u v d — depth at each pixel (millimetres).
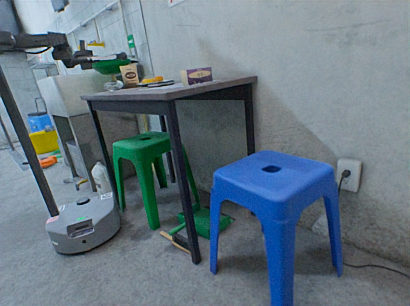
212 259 958
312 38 867
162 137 1371
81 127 1701
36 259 1190
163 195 1671
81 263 1125
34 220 1550
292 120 1029
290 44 928
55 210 1244
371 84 788
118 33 1759
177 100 1542
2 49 980
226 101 1255
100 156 1835
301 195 657
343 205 993
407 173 800
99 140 1379
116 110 1105
